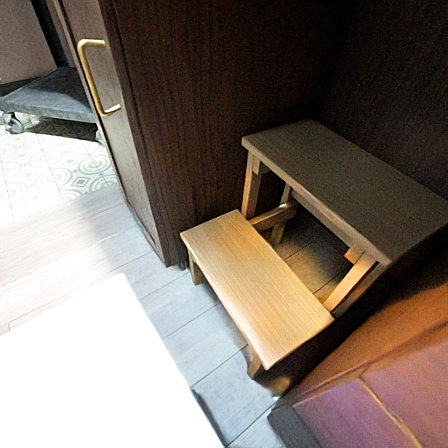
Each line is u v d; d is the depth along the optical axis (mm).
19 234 976
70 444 118
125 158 647
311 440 366
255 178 624
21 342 148
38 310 781
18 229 992
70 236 975
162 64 410
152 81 419
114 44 358
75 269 880
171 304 805
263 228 775
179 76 440
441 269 346
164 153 526
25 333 151
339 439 283
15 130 1448
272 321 526
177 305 804
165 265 812
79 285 841
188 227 739
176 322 768
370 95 618
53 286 836
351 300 697
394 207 424
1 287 829
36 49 1732
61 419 124
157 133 487
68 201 1100
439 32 468
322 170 487
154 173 544
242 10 428
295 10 485
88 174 1224
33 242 952
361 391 206
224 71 483
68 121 1564
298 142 551
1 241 952
